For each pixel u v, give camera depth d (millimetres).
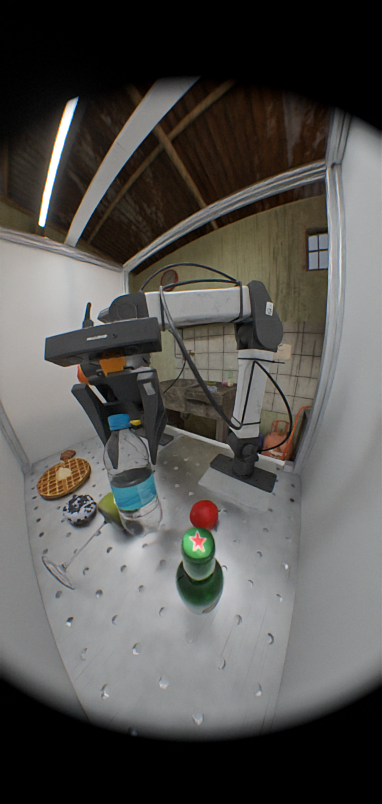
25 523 202
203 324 1513
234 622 113
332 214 146
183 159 498
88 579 151
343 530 111
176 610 129
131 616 117
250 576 169
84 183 577
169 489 361
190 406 1368
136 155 453
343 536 107
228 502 319
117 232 1143
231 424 156
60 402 470
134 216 976
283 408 1334
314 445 324
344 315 209
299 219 686
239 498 315
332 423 238
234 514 287
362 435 133
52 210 731
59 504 276
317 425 313
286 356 1175
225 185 669
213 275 1280
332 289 208
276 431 1335
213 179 632
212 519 233
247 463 333
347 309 194
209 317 223
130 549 211
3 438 293
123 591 145
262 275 1040
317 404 301
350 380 185
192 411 1373
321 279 803
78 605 114
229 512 293
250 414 303
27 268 265
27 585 102
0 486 183
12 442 327
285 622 103
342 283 193
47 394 425
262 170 515
